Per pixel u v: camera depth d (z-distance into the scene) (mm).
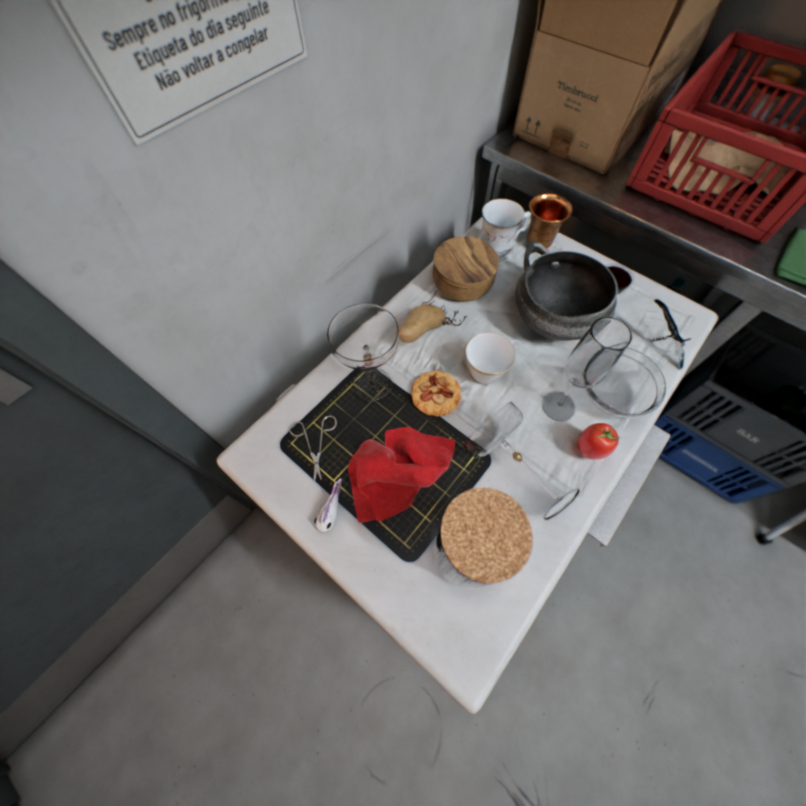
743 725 1188
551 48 823
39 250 436
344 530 621
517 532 445
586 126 883
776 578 1367
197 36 433
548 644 1281
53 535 817
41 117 378
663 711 1203
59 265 459
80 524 856
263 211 629
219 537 1375
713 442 1325
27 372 602
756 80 930
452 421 704
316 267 801
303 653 1271
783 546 1414
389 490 633
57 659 1063
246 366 810
